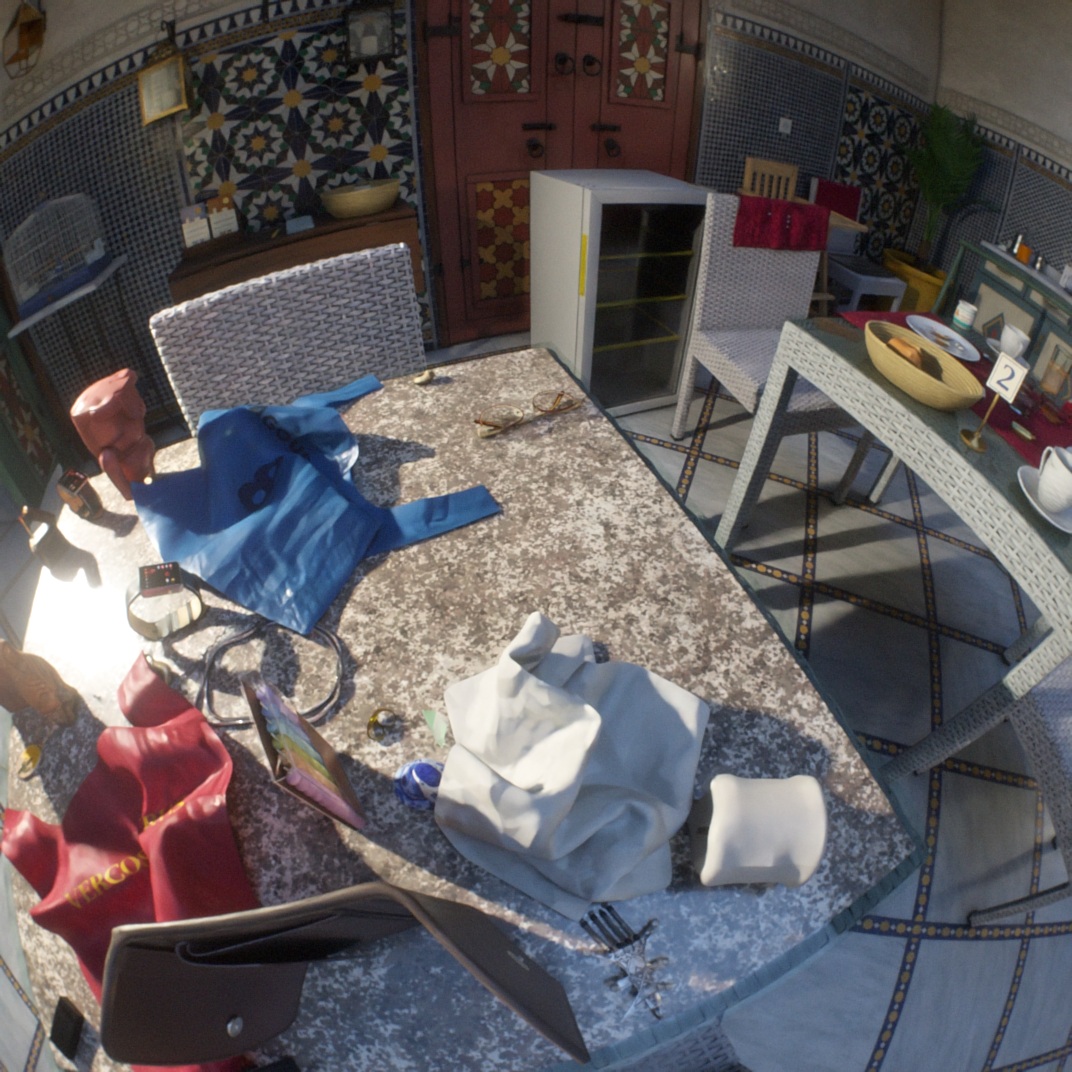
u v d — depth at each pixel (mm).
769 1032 648
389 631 413
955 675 1173
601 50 1445
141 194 1192
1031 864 759
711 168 2014
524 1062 205
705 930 263
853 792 318
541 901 265
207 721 344
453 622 420
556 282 1614
